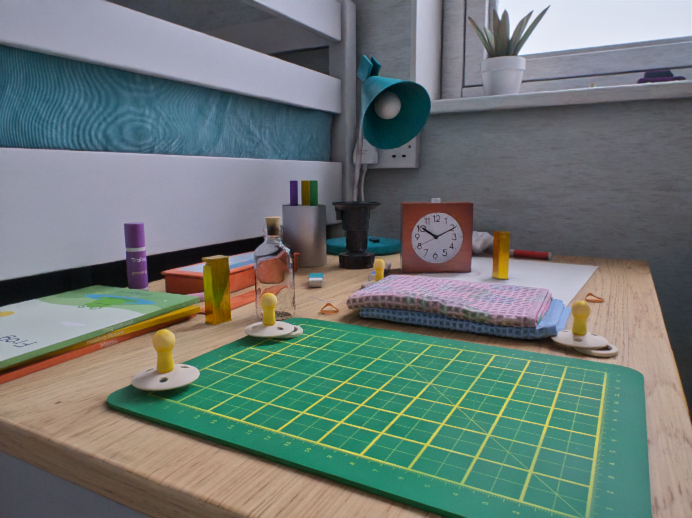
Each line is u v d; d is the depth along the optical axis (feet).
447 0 3.835
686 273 2.913
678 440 0.895
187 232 2.359
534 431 0.908
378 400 1.038
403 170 3.637
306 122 3.284
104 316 1.502
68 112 1.894
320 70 3.840
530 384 1.113
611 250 3.078
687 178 2.848
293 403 1.027
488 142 3.331
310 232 2.597
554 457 0.824
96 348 1.378
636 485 0.749
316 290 2.096
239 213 2.671
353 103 3.605
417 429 0.918
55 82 1.839
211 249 4.616
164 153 2.316
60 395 1.098
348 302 1.662
